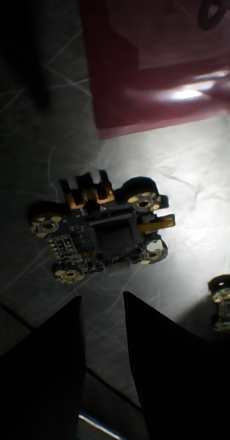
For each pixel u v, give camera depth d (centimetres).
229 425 7.0
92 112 13.6
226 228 18.6
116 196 16.3
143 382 11.6
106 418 25.9
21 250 17.6
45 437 9.6
